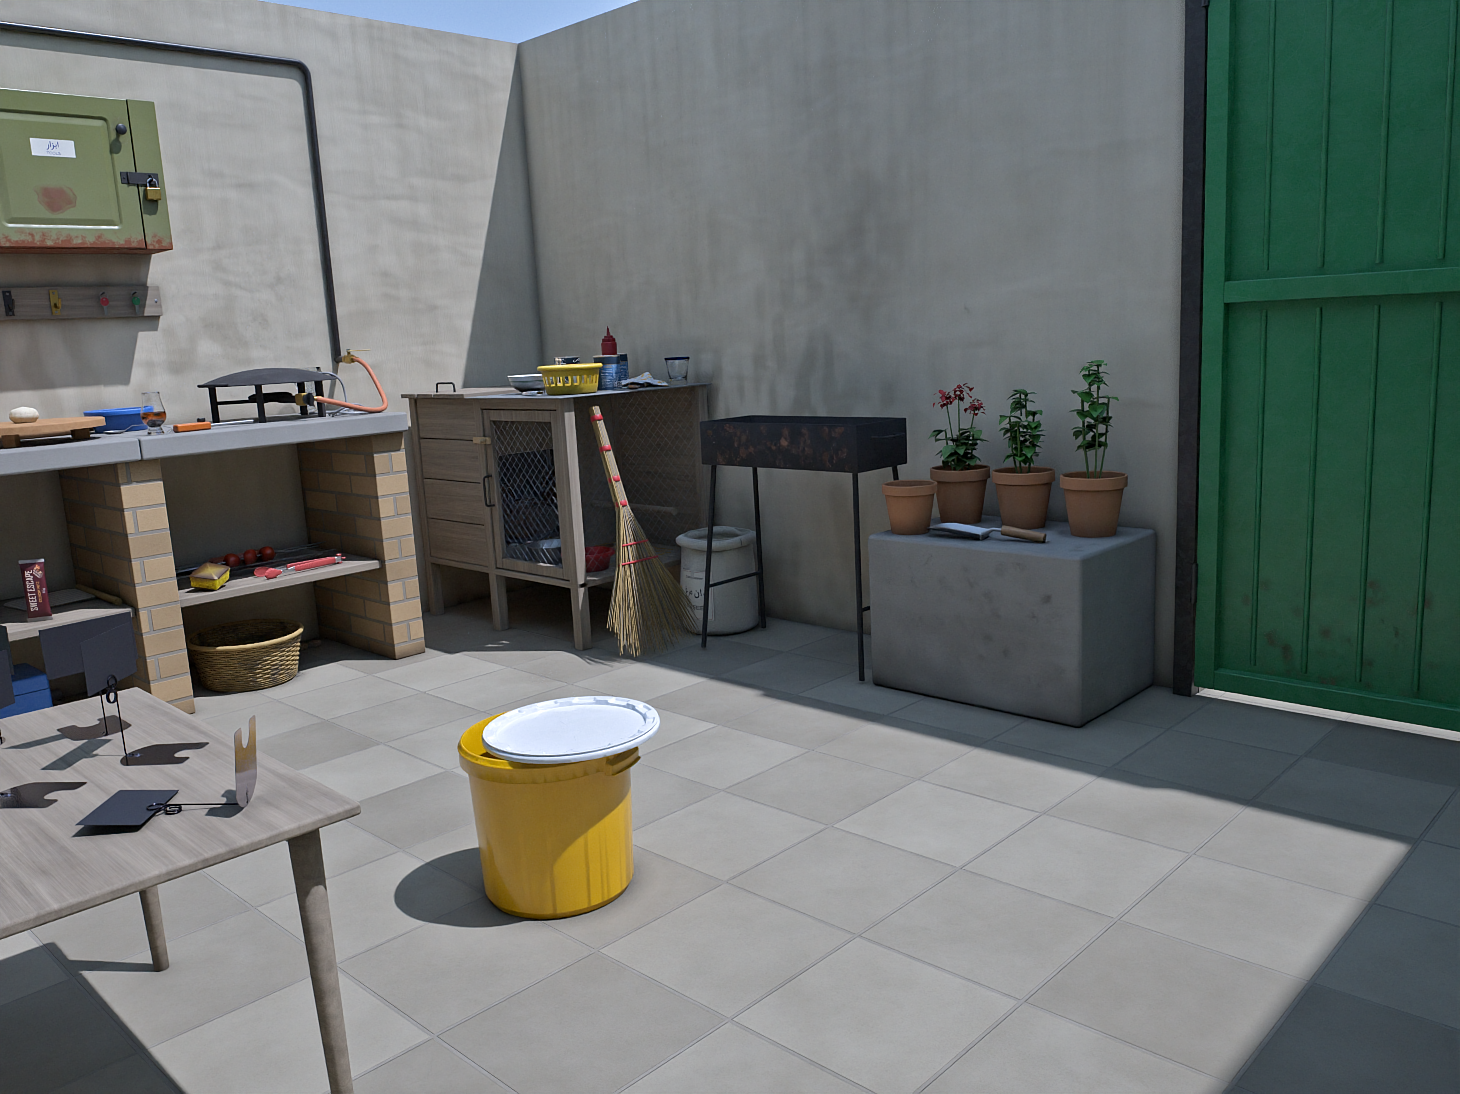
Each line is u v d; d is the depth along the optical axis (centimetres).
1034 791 239.3
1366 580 261.6
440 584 425.4
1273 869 200.4
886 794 241.8
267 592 387.3
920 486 299.9
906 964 177.0
